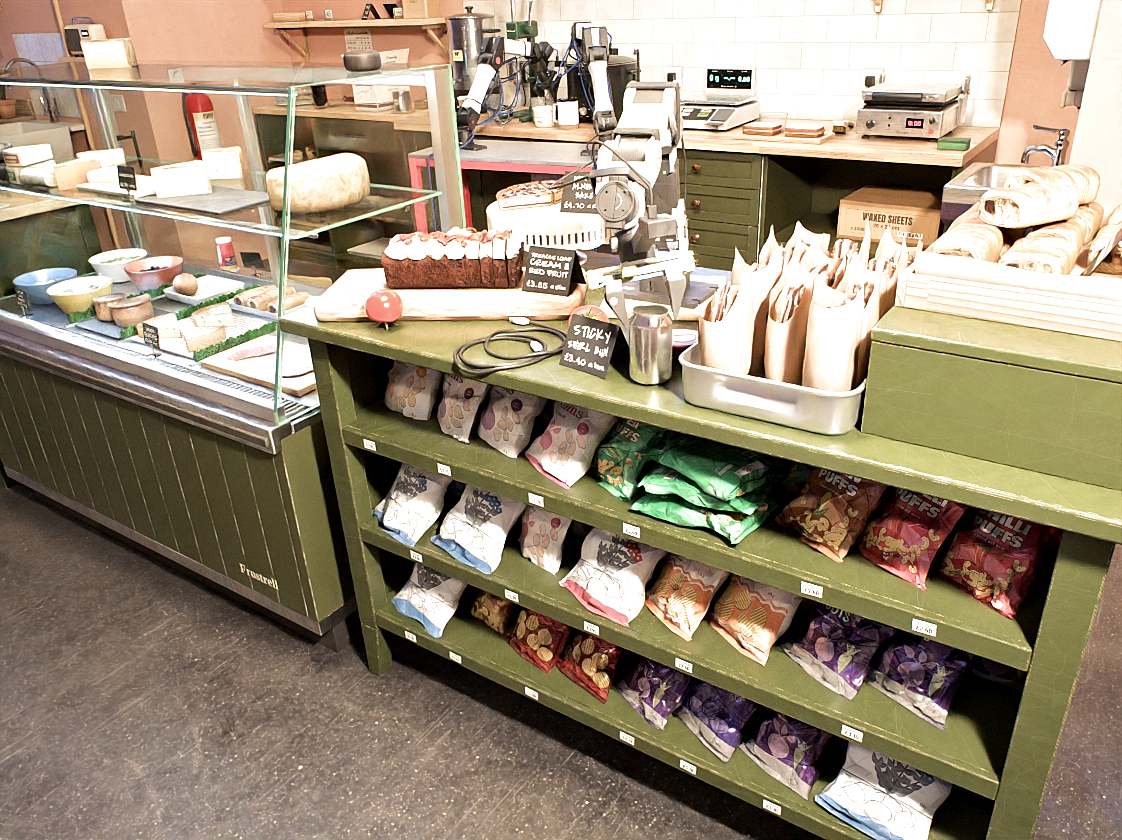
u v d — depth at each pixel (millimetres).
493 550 1729
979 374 1064
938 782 1414
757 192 3395
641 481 1416
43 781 1865
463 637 1917
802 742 1517
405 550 1835
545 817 1731
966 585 1245
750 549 1354
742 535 1357
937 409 1110
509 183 4063
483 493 1756
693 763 1587
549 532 1720
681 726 1663
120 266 2803
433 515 1845
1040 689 1142
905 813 1407
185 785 1840
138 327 2319
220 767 1878
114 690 2103
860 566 1304
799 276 1279
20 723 2019
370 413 1848
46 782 1863
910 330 1102
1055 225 1179
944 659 1338
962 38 3286
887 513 1323
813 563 1316
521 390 1410
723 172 3450
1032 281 1085
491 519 1744
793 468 1469
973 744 1300
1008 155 3361
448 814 1747
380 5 4776
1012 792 1228
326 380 1755
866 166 3652
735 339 1231
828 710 1371
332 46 5089
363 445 1773
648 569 1581
